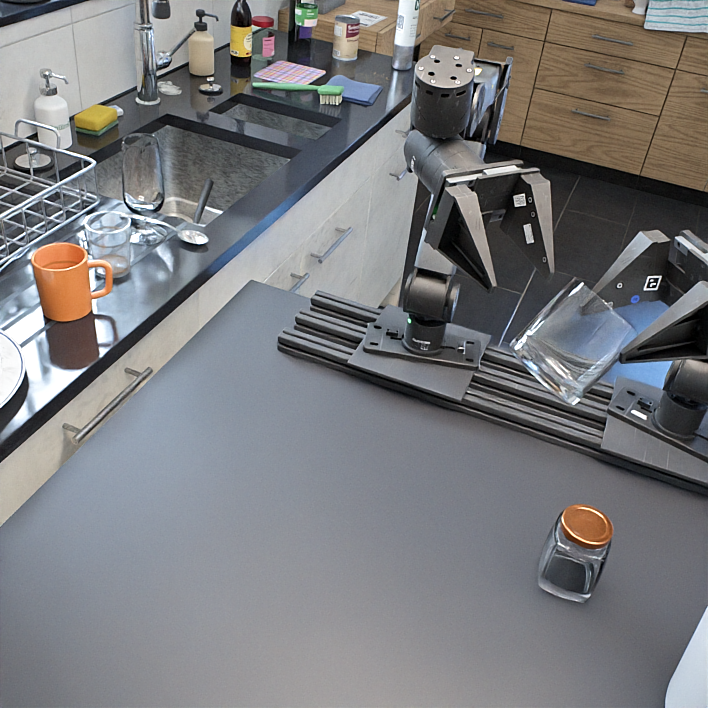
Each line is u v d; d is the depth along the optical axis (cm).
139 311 126.1
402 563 98.5
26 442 109.6
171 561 95.5
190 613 90.1
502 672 87.9
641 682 88.6
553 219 367.4
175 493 104.0
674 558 103.2
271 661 86.4
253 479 107.2
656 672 89.8
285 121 206.5
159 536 98.2
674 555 103.6
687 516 109.4
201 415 116.2
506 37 382.4
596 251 346.7
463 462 113.6
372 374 125.6
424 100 77.9
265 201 160.0
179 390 120.1
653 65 363.0
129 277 133.6
